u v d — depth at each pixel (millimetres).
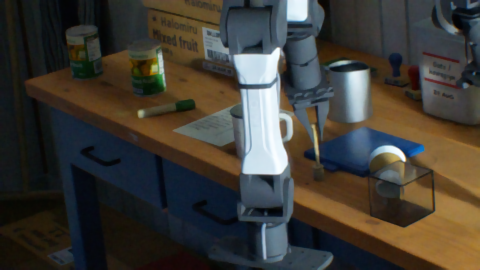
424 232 2253
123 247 3988
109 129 2908
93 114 2948
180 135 2764
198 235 4020
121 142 2938
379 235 2259
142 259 3903
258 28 2080
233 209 2646
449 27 2422
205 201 2717
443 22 2425
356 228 2294
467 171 2465
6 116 4592
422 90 2728
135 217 4309
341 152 2567
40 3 4243
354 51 3152
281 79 2478
